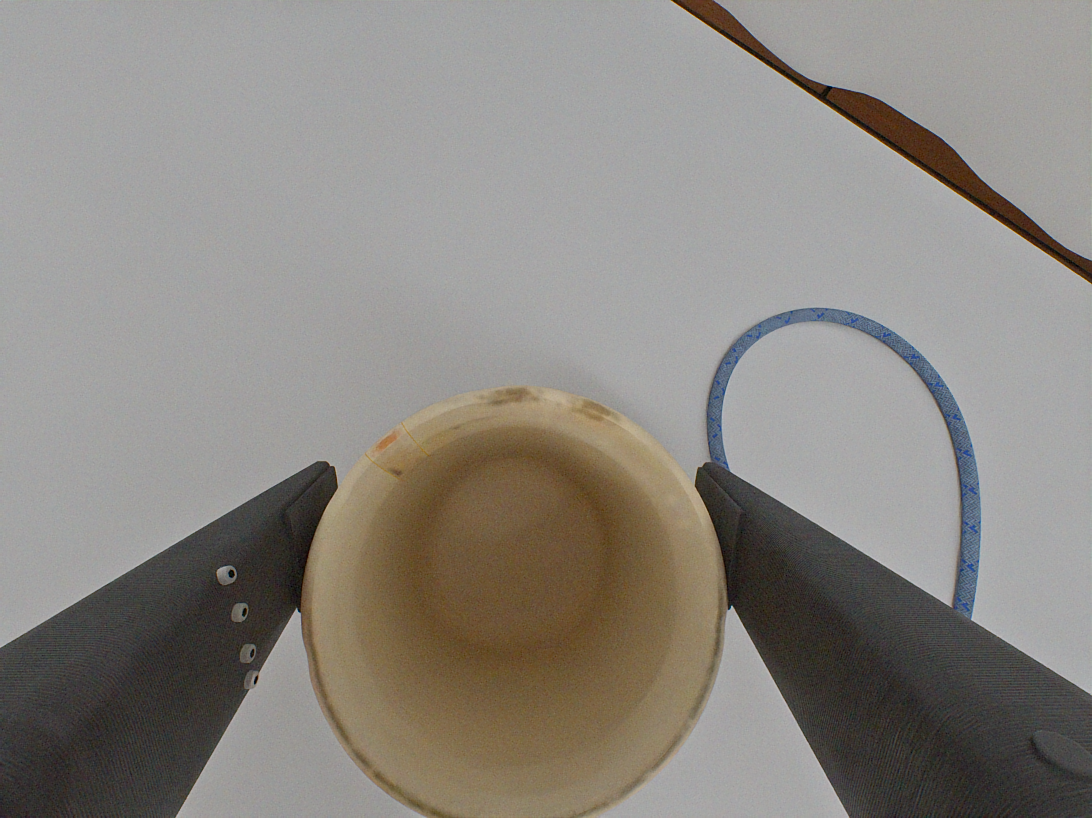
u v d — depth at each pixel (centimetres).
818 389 20.8
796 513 9.4
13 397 18.7
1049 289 22.2
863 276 21.8
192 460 18.7
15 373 18.9
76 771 5.0
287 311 20.0
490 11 22.9
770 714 18.5
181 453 18.8
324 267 20.4
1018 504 20.4
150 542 18.2
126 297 19.7
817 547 8.2
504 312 20.5
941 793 5.2
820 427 20.5
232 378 19.4
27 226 19.9
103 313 19.5
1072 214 21.6
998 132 21.4
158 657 6.2
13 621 17.5
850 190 22.5
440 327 20.2
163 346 19.4
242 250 20.3
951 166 40.4
